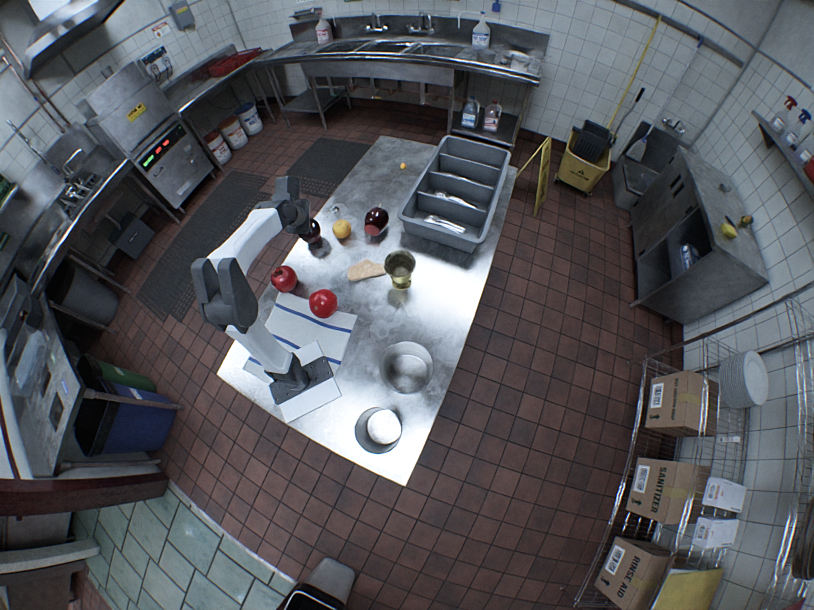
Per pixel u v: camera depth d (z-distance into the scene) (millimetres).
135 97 1341
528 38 1591
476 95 2335
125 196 2053
